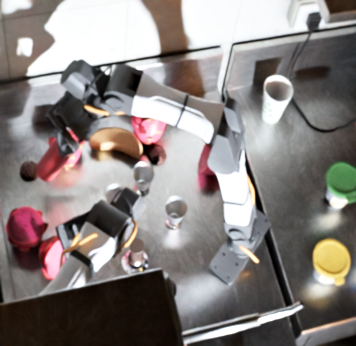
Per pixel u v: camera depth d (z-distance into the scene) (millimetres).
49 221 1863
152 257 1850
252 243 1823
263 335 1788
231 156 1523
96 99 1549
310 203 1970
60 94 1921
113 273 1819
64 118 1608
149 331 1061
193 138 2022
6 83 1857
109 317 1064
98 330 1053
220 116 1505
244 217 1726
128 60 1937
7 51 1782
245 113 2079
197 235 1891
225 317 1799
